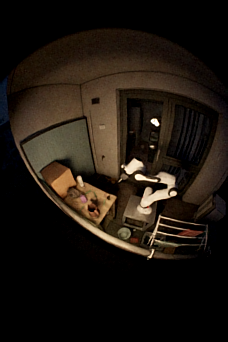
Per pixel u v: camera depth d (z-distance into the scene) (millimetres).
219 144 638
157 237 1186
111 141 1881
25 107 619
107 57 411
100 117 1644
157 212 1649
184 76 414
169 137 1351
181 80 515
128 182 2471
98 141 2060
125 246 481
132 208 1167
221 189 1056
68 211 738
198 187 1298
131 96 1240
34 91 593
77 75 800
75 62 406
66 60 303
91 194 1193
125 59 451
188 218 1304
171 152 1668
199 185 1264
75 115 1603
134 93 1176
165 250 902
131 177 2442
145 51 219
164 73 585
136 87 986
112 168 2365
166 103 1020
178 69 327
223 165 691
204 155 1057
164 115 1172
